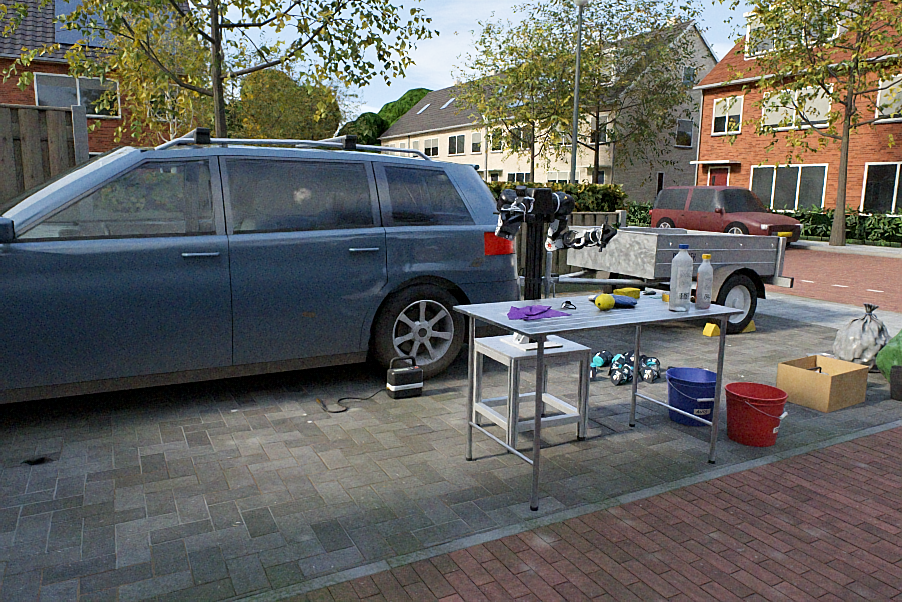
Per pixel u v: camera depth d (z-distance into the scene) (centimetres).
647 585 205.8
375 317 402.8
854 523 246.5
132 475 276.4
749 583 207.1
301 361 378.8
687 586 205.0
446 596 198.2
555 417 315.7
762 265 604.2
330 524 238.8
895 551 227.6
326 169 520.3
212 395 382.7
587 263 613.7
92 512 244.4
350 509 250.1
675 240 545.9
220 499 256.1
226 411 355.9
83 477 273.3
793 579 209.8
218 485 268.0
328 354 385.3
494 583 204.8
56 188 530.7
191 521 239.2
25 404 361.4
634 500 262.0
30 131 516.6
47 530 231.3
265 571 209.2
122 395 379.7
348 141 399.0
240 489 264.9
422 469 287.0
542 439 324.0
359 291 384.6
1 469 279.2
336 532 233.3
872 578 211.2
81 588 198.5
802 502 262.6
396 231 394.2
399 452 305.0
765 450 315.2
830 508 257.9
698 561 219.0
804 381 380.7
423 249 403.3
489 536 232.5
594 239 306.2
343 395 386.8
